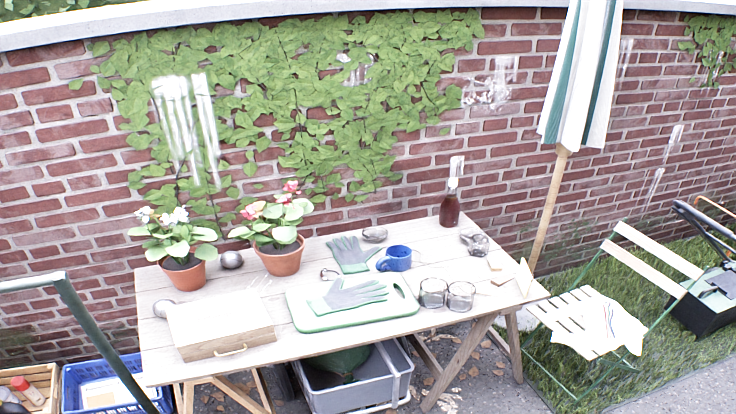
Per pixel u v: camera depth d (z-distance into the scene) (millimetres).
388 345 1898
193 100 1500
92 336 1259
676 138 2355
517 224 2374
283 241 1561
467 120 1888
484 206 2224
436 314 1544
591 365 2123
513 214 2318
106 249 1752
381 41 1564
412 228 1959
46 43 1210
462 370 2184
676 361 2153
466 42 1655
